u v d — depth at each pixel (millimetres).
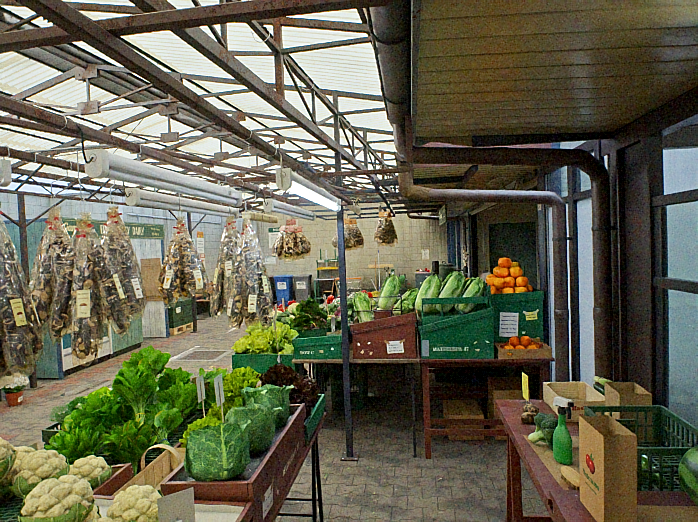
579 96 1830
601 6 1123
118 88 4799
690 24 1210
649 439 1911
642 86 1713
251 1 666
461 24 1224
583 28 1242
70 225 6753
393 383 5763
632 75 1602
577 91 1769
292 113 2593
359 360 3750
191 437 1608
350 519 2921
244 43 3068
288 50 2444
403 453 3821
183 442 2184
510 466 2311
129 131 5976
